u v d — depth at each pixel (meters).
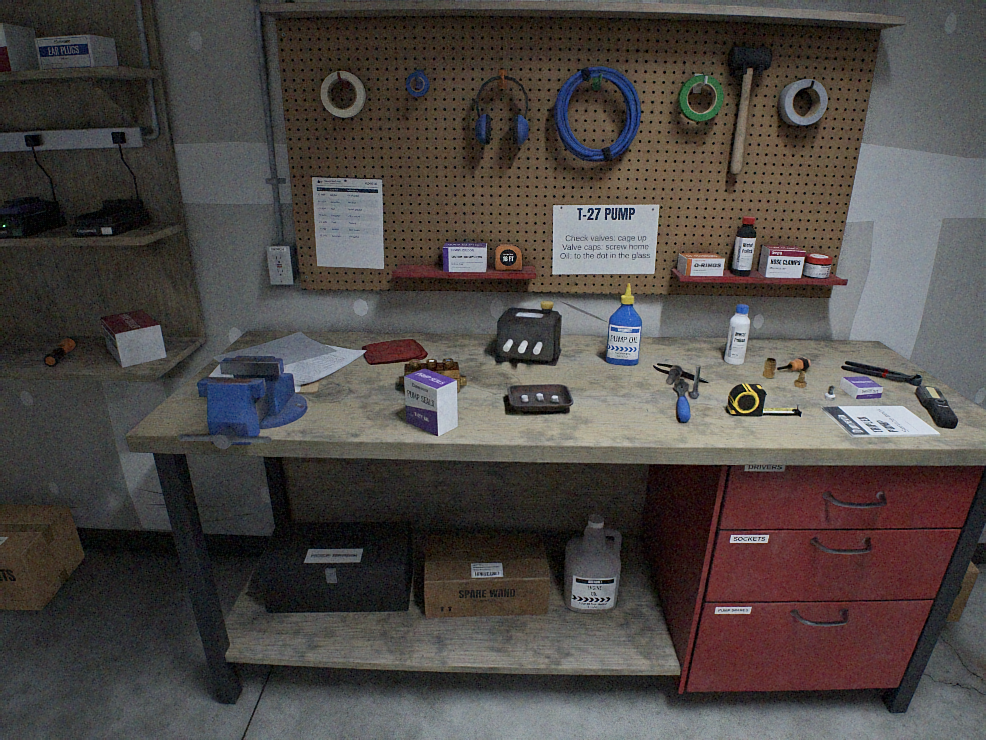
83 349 1.797
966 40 1.545
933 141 1.648
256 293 1.865
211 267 1.836
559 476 2.035
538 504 2.079
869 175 1.690
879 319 1.851
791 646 1.524
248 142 1.695
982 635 1.885
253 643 1.649
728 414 1.398
